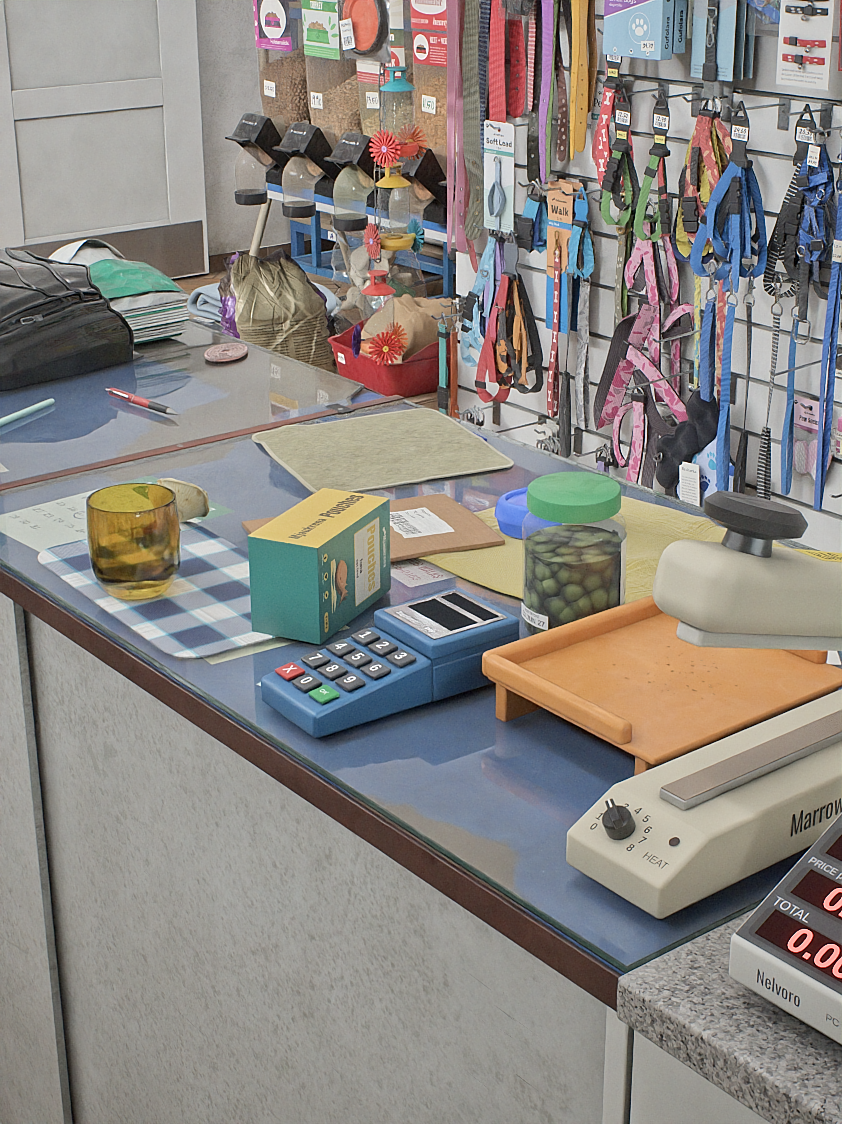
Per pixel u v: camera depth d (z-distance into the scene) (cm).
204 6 659.5
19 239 635.3
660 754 119.1
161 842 154.4
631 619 139.0
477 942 118.5
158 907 158.1
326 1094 140.8
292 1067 144.4
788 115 287.0
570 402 349.8
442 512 171.9
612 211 337.9
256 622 146.5
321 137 453.0
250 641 145.3
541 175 339.9
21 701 168.4
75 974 177.9
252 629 146.9
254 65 679.8
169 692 141.0
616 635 137.2
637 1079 105.0
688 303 323.2
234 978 149.2
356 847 128.2
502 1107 120.7
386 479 182.5
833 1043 96.1
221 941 149.5
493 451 190.8
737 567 103.6
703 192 310.7
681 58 315.2
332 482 181.8
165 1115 167.9
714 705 125.8
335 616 146.1
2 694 171.8
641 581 156.9
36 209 636.9
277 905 140.0
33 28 616.8
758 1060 94.8
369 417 201.8
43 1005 182.7
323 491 153.8
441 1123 127.7
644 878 106.2
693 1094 101.1
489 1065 120.8
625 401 347.2
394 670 132.1
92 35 631.1
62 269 226.7
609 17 309.2
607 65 320.0
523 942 110.0
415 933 124.5
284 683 132.5
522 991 115.6
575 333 354.2
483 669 131.3
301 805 133.2
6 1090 198.5
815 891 98.6
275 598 144.8
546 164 344.1
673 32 302.6
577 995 110.9
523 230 346.1
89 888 169.8
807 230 282.3
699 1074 98.1
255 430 198.8
